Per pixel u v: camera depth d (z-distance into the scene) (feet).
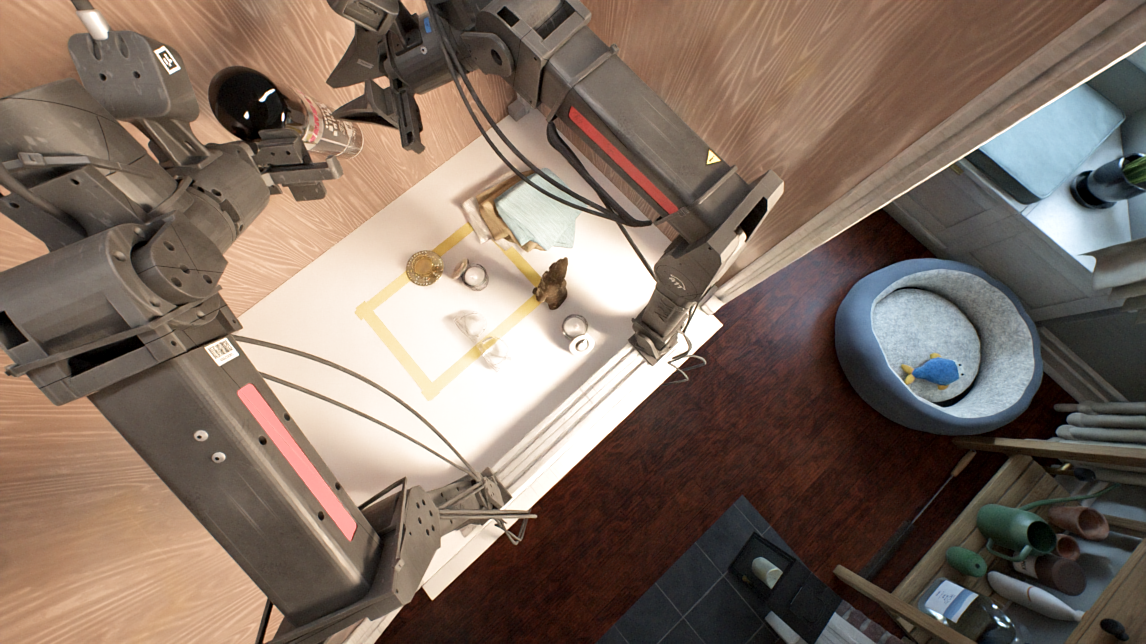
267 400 0.800
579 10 0.971
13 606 1.046
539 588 4.710
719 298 2.575
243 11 1.444
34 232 0.671
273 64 1.636
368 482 2.370
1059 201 4.455
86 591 1.188
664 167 0.990
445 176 2.805
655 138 0.992
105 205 0.683
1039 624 4.060
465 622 4.630
